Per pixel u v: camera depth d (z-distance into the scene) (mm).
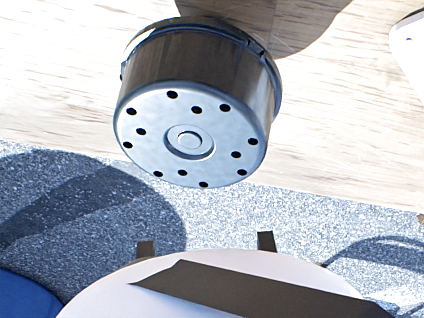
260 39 282
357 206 1595
